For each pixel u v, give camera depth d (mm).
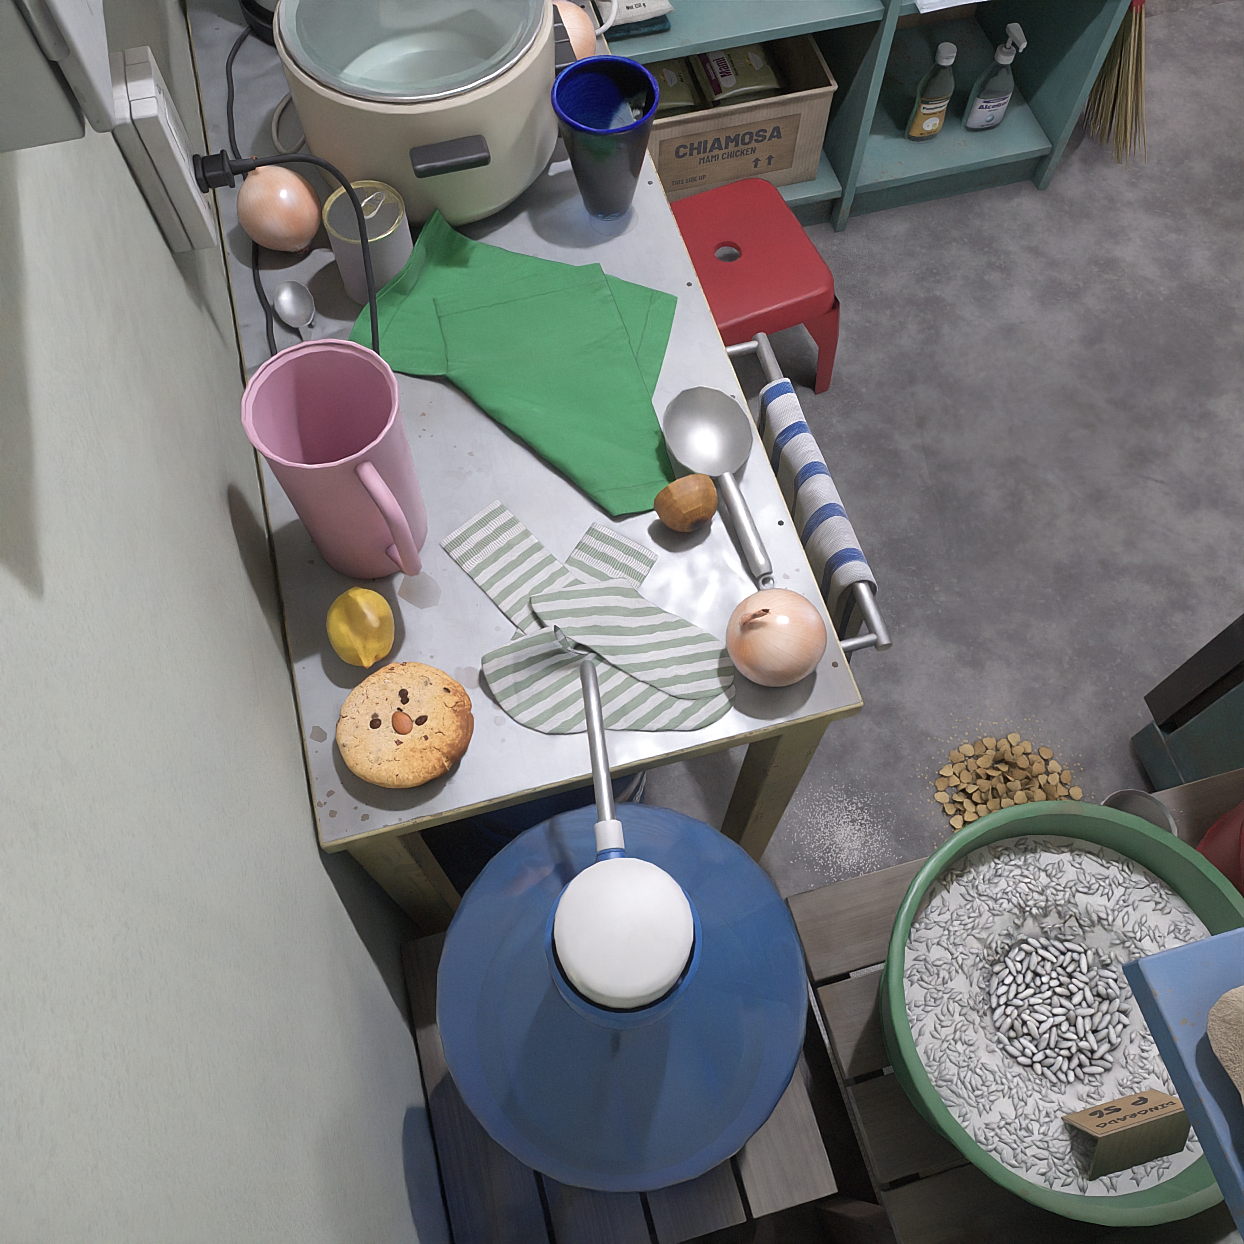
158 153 790
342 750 860
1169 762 1577
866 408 1951
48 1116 352
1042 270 2086
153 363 727
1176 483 1890
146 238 796
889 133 2097
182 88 1125
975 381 1977
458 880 1599
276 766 795
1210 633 1771
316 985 753
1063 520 1858
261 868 685
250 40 1235
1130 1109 859
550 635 883
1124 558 1828
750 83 1998
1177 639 1767
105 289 656
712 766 1673
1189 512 1866
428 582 951
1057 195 2166
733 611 890
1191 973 472
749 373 1982
